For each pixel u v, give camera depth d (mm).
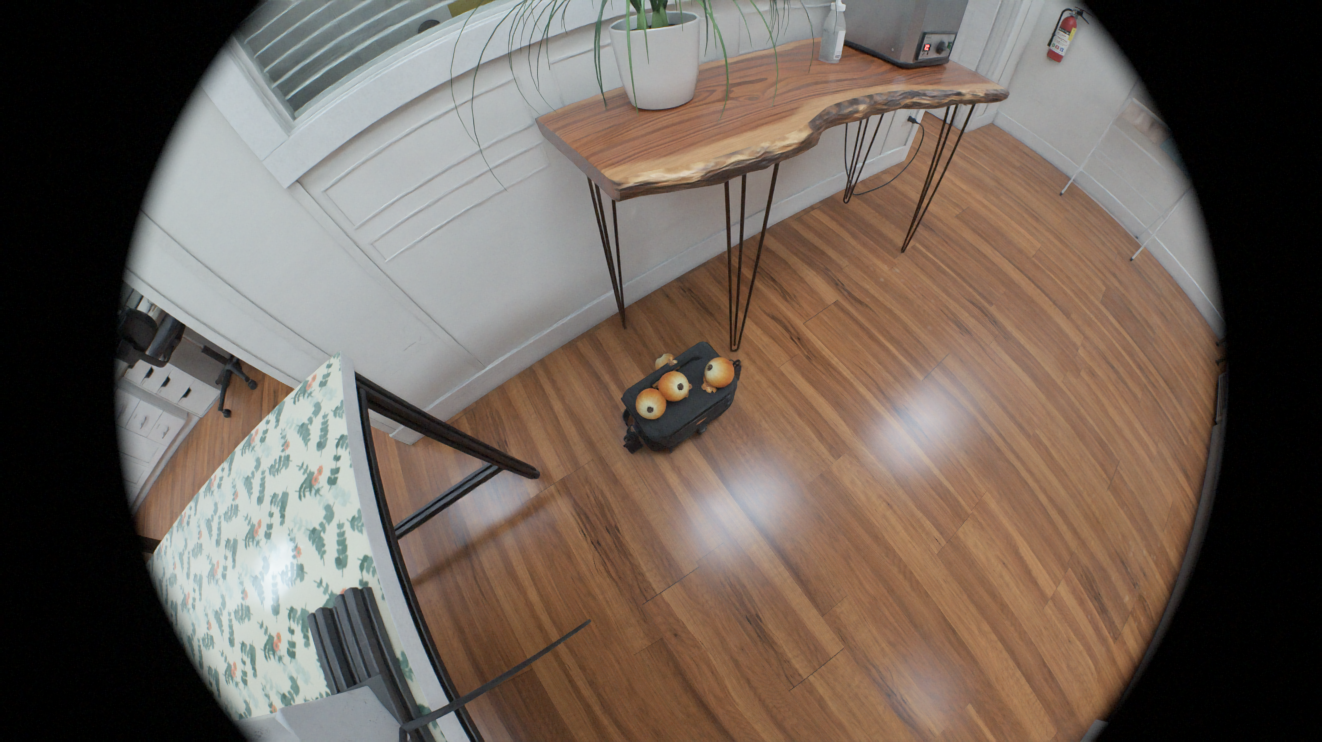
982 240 1312
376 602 258
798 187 1334
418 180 585
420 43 401
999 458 910
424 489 1062
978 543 815
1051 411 942
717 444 1044
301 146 380
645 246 1133
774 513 940
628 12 290
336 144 422
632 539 947
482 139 604
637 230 1058
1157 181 967
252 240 421
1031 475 866
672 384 818
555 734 714
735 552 906
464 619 870
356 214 547
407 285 740
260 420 1288
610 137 528
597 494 1012
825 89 569
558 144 588
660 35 426
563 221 882
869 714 664
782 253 1350
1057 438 898
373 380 860
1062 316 1099
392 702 188
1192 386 824
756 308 1244
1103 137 1110
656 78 495
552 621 861
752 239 1398
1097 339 1029
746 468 1004
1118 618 574
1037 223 1350
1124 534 692
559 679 787
